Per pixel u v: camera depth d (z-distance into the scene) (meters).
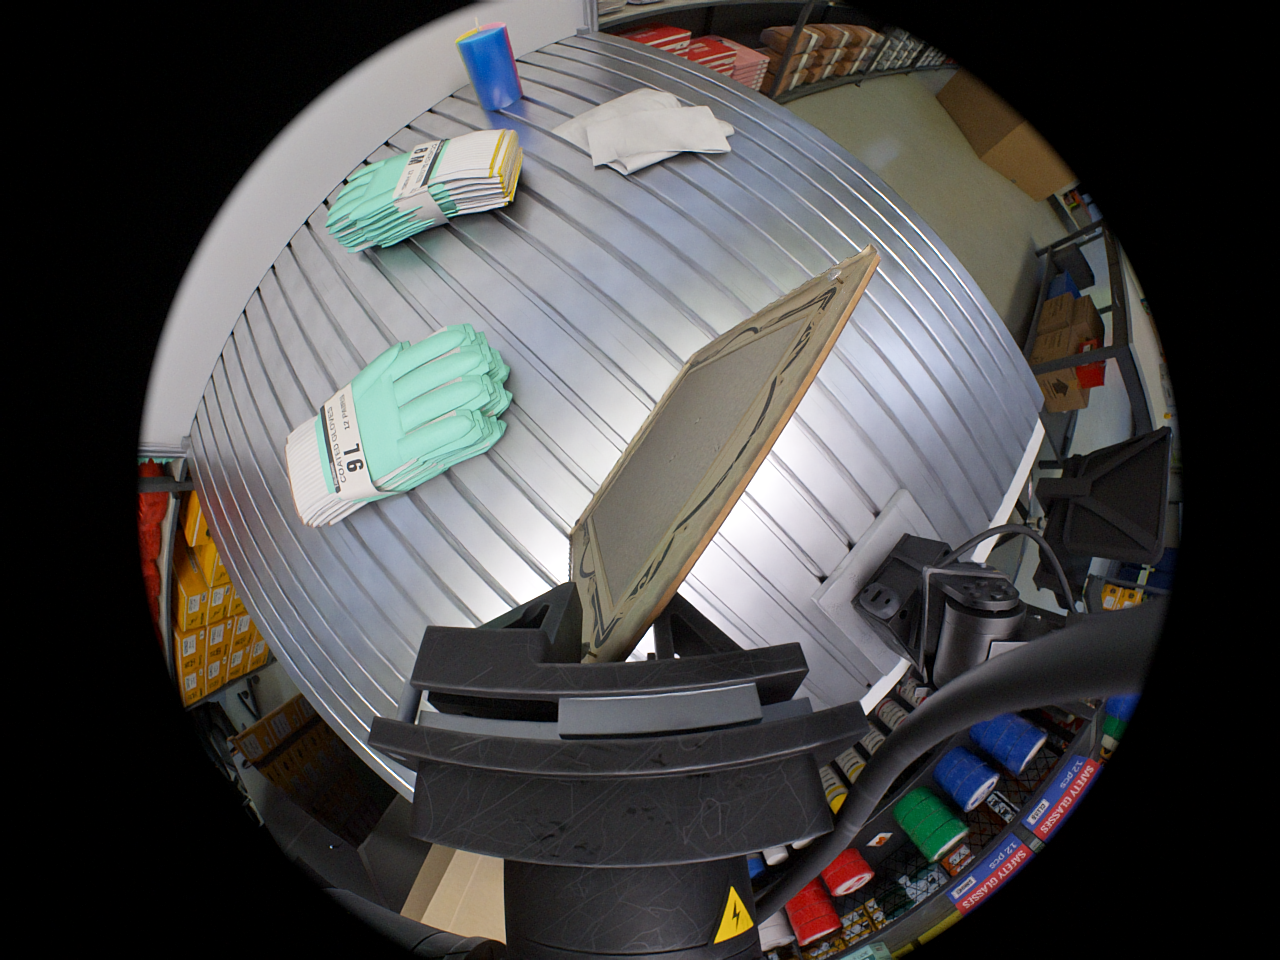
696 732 0.066
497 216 0.337
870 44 0.744
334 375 0.319
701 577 0.351
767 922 0.460
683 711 0.066
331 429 0.248
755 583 0.354
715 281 0.347
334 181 0.287
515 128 0.319
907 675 0.364
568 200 0.330
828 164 0.346
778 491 0.353
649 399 0.355
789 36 0.629
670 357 0.355
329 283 0.312
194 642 0.456
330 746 0.525
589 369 0.339
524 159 0.324
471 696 0.074
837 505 0.357
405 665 0.335
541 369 0.348
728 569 0.352
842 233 0.350
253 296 0.296
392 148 0.316
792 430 0.352
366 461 0.255
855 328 0.364
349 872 0.307
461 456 0.296
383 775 0.335
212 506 0.303
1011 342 0.371
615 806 0.051
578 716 0.065
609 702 0.068
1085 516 0.672
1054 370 0.898
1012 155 1.013
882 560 0.345
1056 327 0.967
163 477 0.271
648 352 0.341
